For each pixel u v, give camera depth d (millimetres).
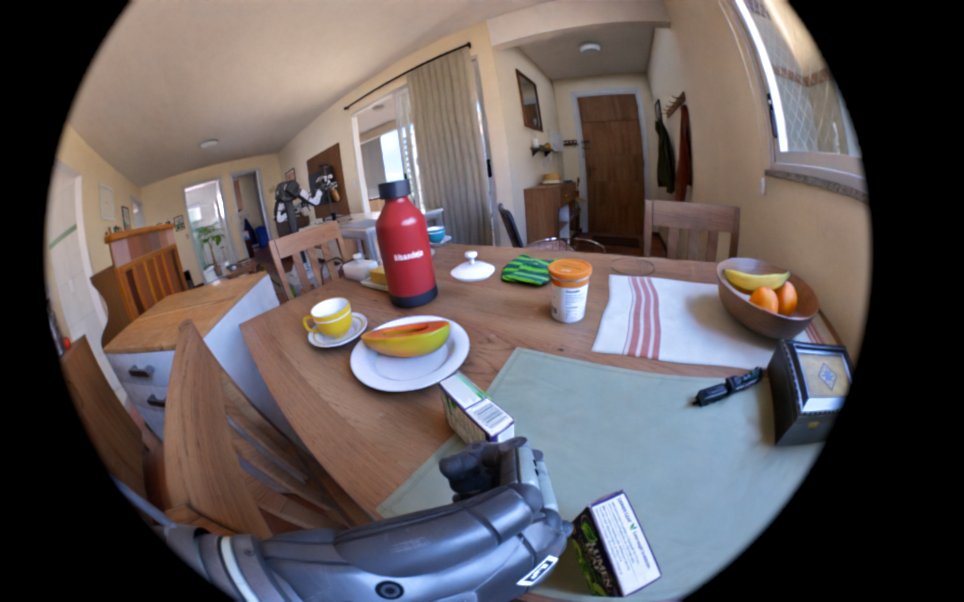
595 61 2326
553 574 66
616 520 70
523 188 2241
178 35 412
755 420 96
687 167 1380
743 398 135
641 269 551
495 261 765
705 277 431
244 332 472
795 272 249
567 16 1240
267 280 927
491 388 300
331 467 188
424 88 2124
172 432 65
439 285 647
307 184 4164
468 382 228
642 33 1401
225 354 502
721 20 280
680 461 122
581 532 85
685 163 1374
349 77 2345
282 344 428
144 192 2175
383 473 188
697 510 59
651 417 190
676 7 605
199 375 174
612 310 414
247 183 6527
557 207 2103
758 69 234
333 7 1055
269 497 122
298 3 864
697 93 892
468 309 512
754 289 235
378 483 175
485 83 1833
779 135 266
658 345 294
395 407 282
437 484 175
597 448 181
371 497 158
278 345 424
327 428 243
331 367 364
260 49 1168
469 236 2370
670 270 510
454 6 1352
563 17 1260
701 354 240
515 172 2080
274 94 2075
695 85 880
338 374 347
